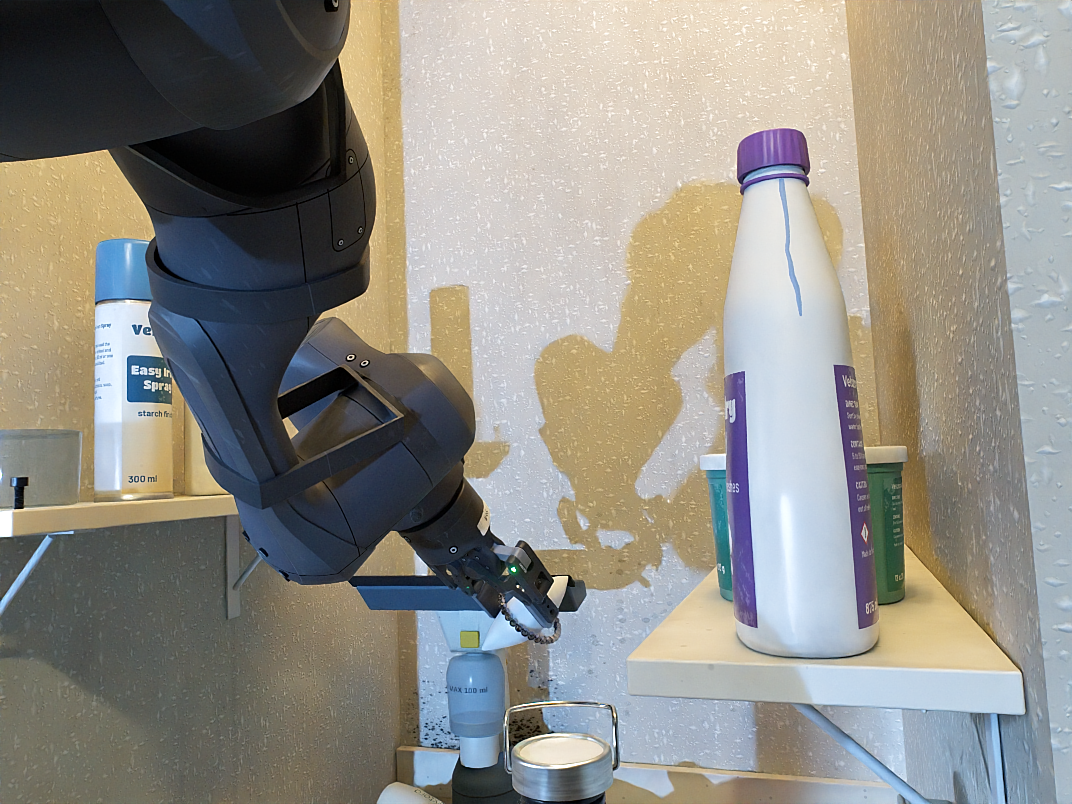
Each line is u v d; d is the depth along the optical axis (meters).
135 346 0.649
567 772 0.385
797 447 0.339
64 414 0.686
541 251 1.147
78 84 0.221
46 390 0.671
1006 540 0.317
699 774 1.012
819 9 1.045
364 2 1.216
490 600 0.815
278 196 0.347
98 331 0.652
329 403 0.621
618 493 1.088
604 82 1.134
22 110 0.227
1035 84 0.286
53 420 0.676
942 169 0.402
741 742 1.016
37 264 0.672
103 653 0.706
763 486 0.342
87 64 0.215
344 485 0.539
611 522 1.088
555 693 1.098
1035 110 0.285
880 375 0.904
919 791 0.795
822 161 1.031
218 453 0.483
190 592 0.806
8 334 0.643
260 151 0.348
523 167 1.165
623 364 1.098
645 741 1.054
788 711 1.000
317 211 0.383
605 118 1.130
